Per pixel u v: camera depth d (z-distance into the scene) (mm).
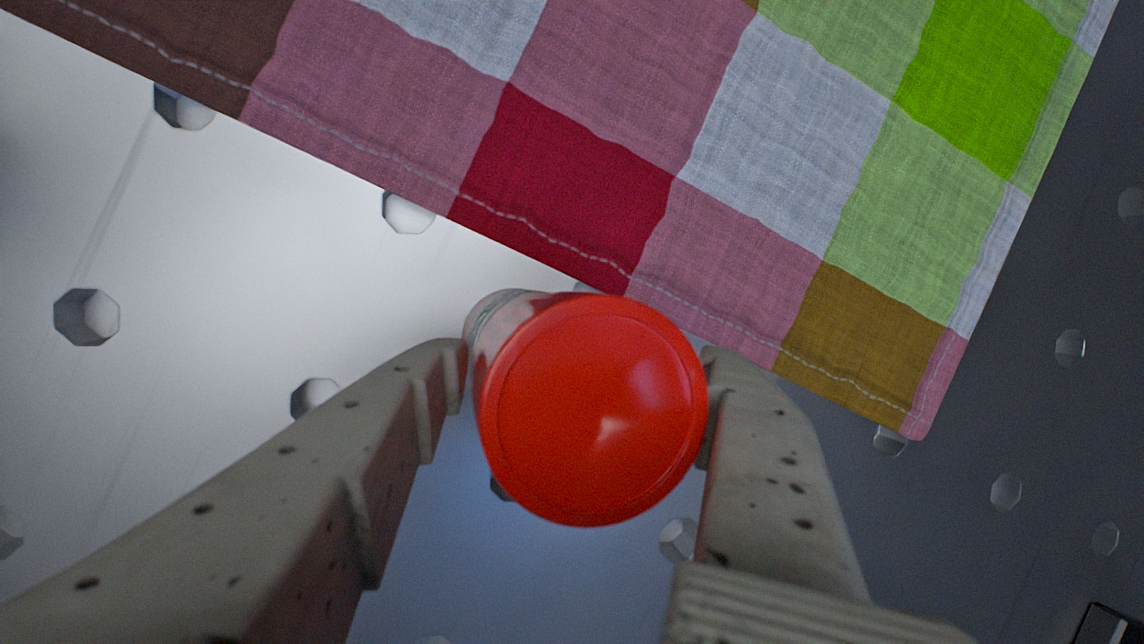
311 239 136
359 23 133
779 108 159
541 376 72
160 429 133
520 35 142
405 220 152
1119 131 189
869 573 183
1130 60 187
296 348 138
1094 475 201
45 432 127
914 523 185
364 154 136
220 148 130
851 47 162
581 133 147
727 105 156
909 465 182
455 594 153
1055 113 181
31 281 124
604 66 147
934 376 180
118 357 129
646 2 148
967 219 177
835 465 176
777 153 160
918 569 187
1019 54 176
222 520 54
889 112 167
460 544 152
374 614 148
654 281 156
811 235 165
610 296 72
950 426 184
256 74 129
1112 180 190
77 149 124
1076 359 195
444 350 88
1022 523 196
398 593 149
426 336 144
